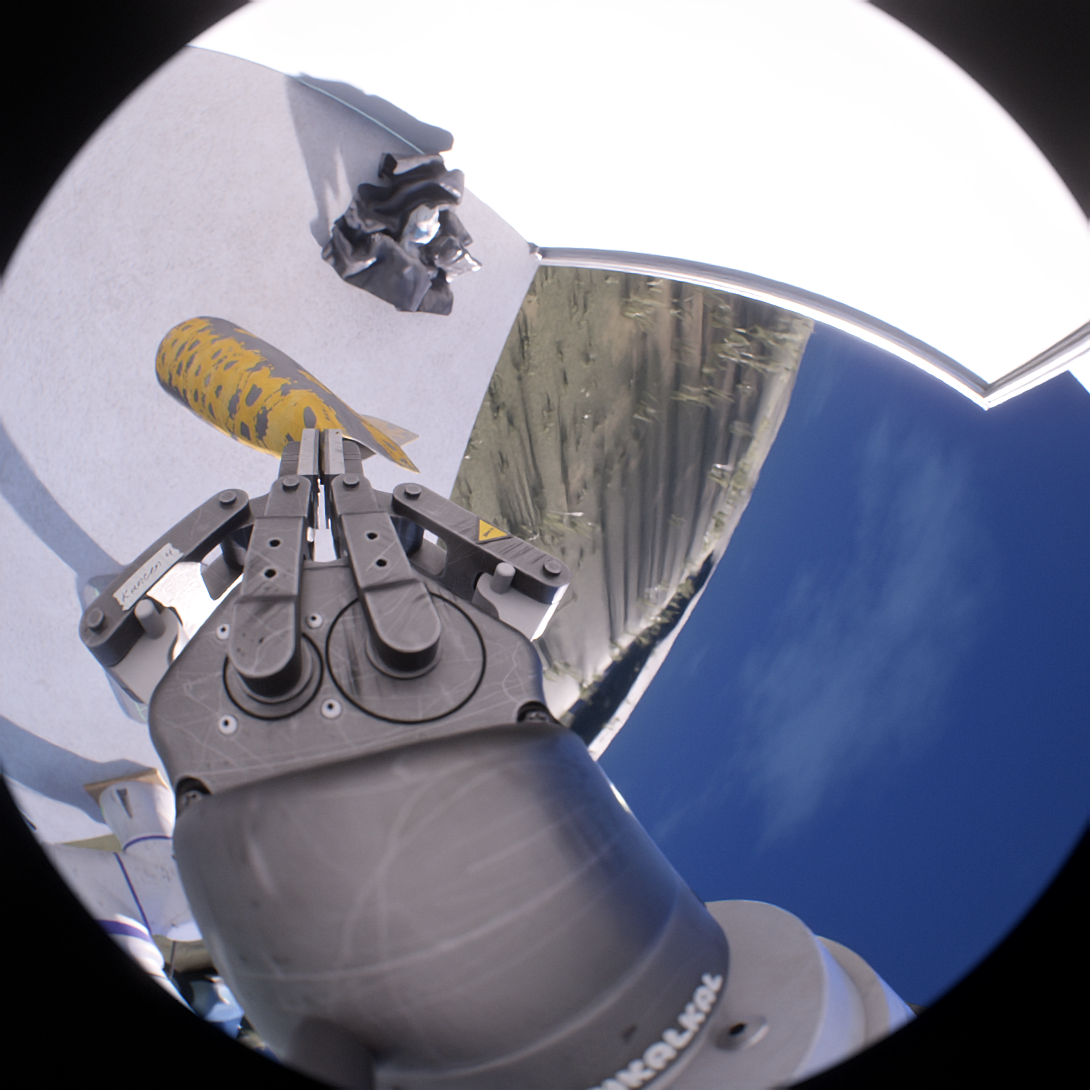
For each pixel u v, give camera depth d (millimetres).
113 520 199
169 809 239
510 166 315
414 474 615
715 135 174
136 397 187
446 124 233
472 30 84
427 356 517
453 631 70
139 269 119
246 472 354
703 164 221
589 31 84
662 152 225
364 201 274
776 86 87
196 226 149
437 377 555
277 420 121
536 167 309
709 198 272
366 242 308
